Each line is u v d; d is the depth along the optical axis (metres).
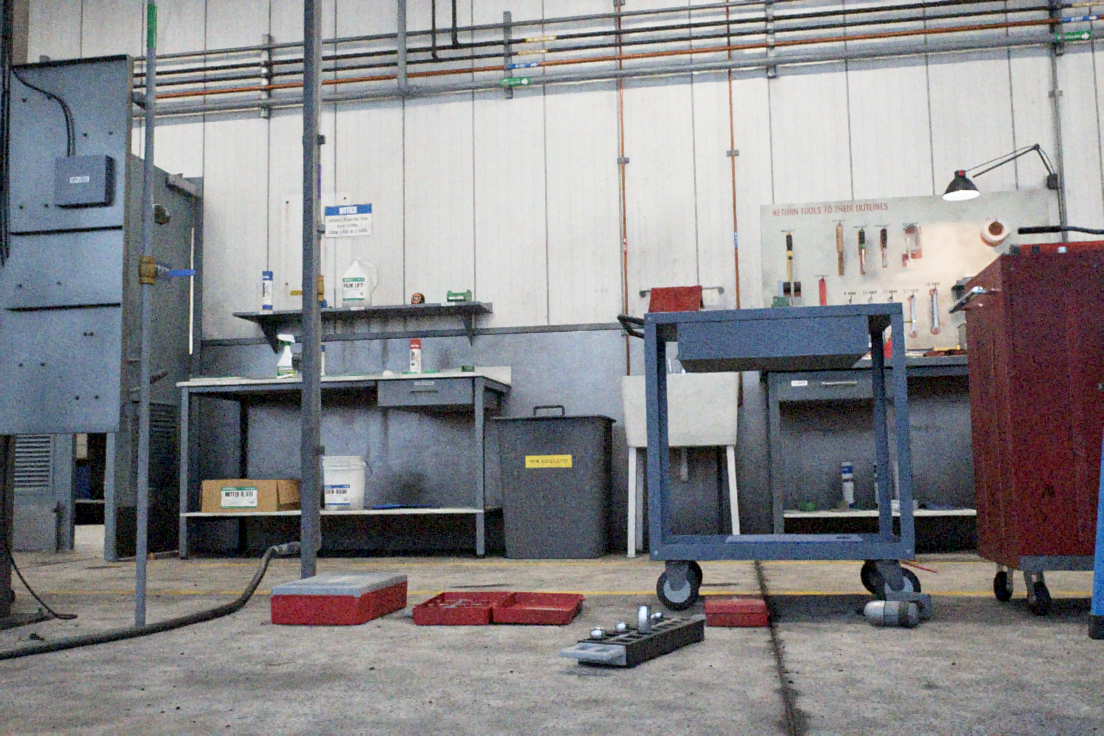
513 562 4.768
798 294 5.454
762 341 3.026
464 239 5.826
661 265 5.624
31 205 3.007
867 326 2.980
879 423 3.374
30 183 3.015
